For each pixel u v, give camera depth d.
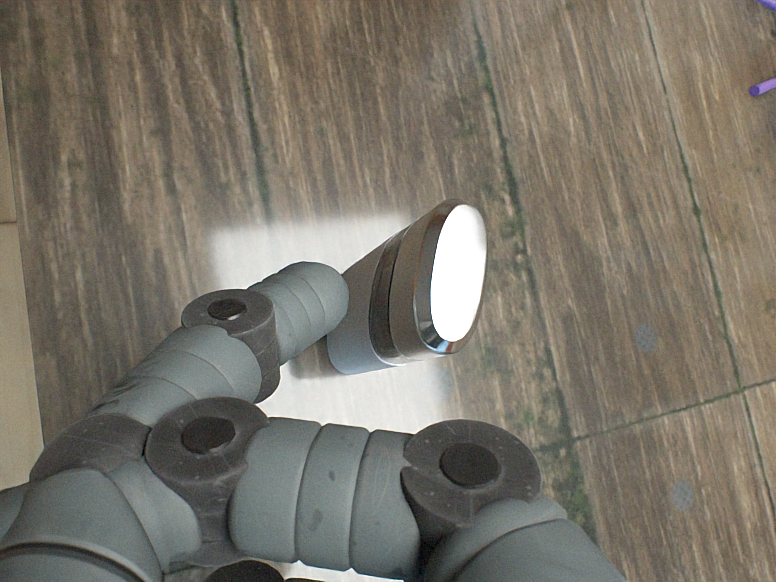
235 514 0.071
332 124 0.195
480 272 0.123
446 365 0.195
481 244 0.124
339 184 0.192
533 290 0.212
